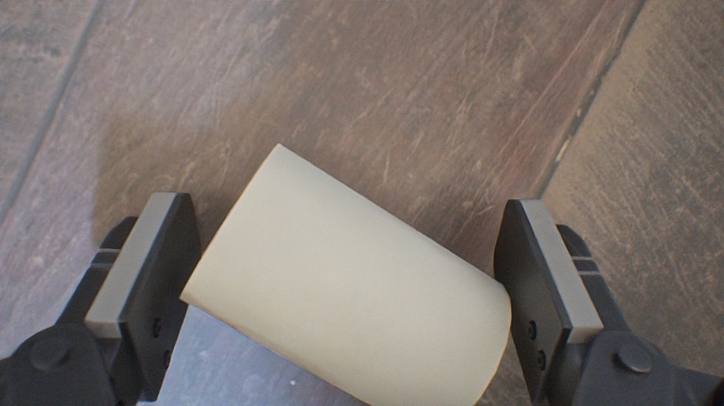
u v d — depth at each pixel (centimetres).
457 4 12.4
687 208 13.7
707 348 14.4
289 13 12.0
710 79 13.4
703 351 14.3
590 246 13.6
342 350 9.4
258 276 9.0
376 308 9.3
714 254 14.0
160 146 12.1
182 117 12.1
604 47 12.9
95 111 11.8
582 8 12.8
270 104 12.2
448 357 9.6
